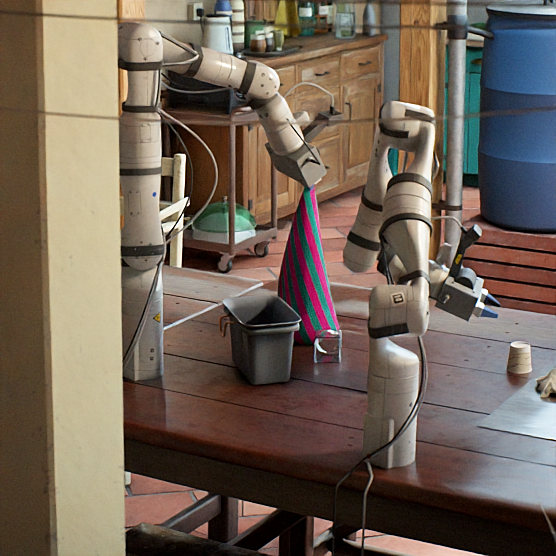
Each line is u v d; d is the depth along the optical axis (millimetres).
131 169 3180
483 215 6486
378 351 2725
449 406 3065
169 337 3567
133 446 3089
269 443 2898
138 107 3153
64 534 2301
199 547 3222
